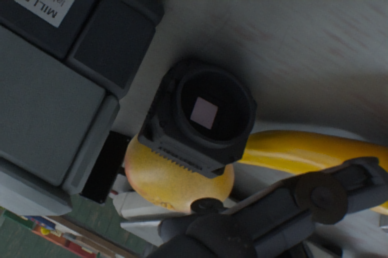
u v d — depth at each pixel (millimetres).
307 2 191
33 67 186
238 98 260
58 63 191
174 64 287
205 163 252
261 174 387
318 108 258
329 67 222
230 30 231
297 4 194
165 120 244
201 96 263
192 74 250
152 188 327
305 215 87
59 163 178
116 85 200
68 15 201
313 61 223
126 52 208
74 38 200
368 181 92
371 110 237
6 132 173
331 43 206
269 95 269
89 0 209
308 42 213
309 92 248
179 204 326
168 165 315
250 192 442
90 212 4000
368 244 422
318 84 238
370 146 241
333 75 226
